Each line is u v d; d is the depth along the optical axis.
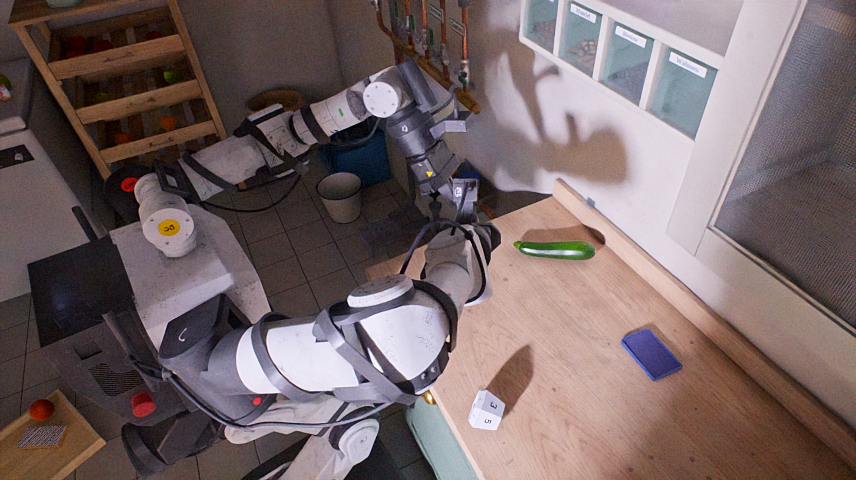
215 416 0.716
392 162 2.997
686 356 1.112
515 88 1.535
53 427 1.994
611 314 1.203
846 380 0.901
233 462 1.896
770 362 1.023
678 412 1.024
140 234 0.870
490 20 1.529
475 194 0.916
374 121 2.915
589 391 1.068
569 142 1.386
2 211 2.248
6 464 1.929
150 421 0.898
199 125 2.677
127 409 0.844
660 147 1.101
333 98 1.012
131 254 0.834
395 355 0.591
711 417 1.013
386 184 3.023
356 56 2.908
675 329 1.163
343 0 2.763
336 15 2.984
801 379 0.984
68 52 2.470
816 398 0.968
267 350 0.625
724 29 0.744
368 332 0.592
